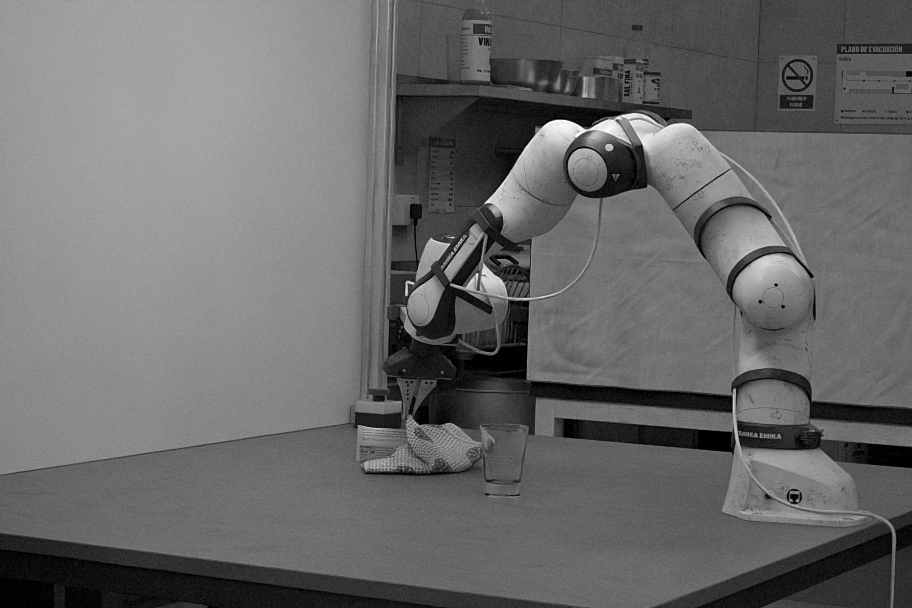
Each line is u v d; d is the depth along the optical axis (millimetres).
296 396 4369
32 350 3657
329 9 4402
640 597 2692
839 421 4945
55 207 3690
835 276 4917
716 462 4078
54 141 3679
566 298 5207
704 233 3395
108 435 3848
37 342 3668
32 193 3637
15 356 3621
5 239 3584
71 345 3746
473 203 6619
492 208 3567
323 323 4443
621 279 5146
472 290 3591
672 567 2915
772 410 3379
